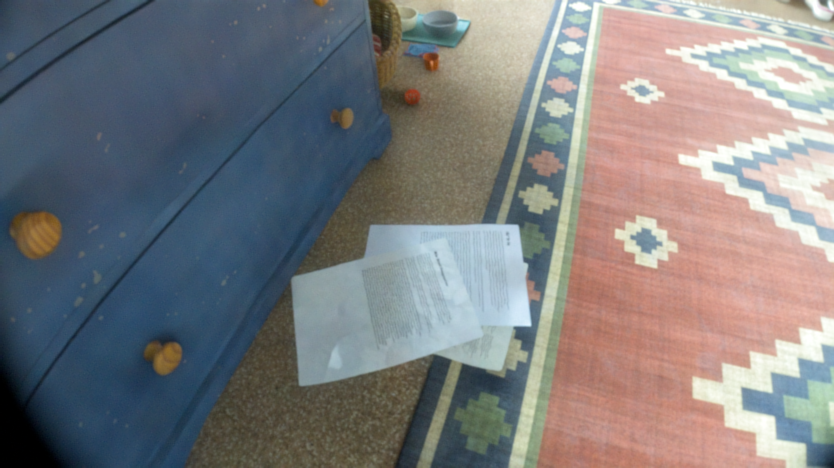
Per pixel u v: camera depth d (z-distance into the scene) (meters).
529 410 0.601
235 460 0.550
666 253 0.794
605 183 0.929
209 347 0.558
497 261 0.786
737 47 1.384
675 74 1.252
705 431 0.565
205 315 0.541
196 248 0.506
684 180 0.932
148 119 0.406
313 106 0.703
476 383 0.631
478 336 0.682
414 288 0.751
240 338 0.606
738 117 1.099
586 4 1.612
